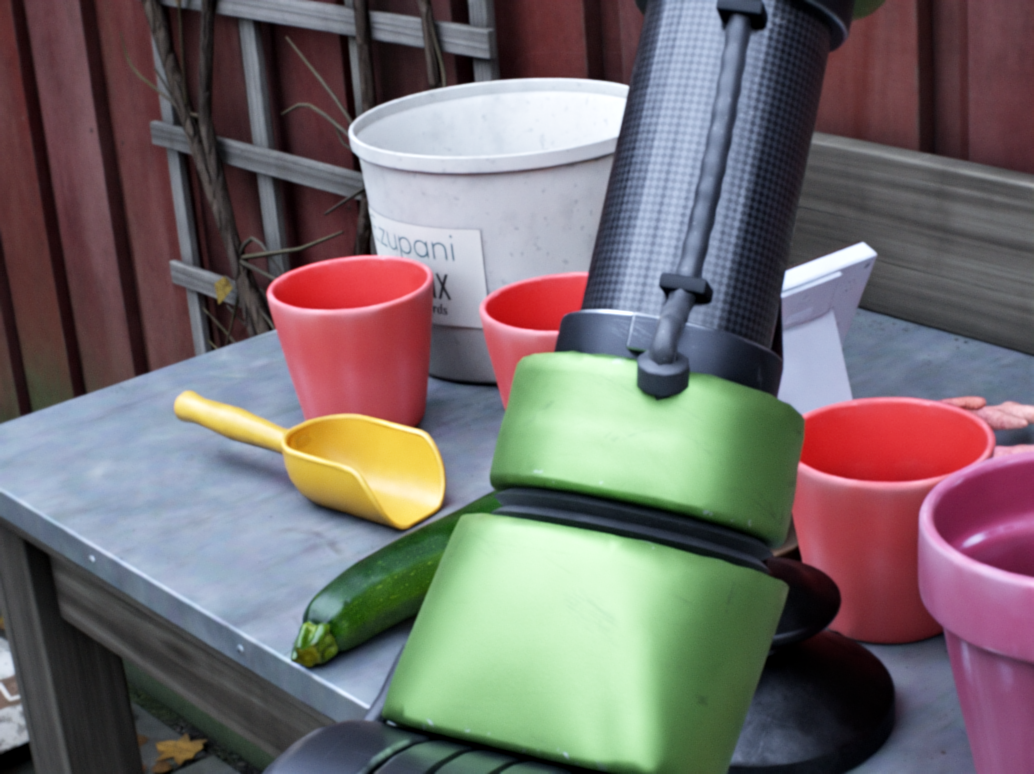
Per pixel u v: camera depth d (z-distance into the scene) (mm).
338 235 1974
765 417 484
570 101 1448
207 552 1144
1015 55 1291
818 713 886
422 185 1293
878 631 982
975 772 875
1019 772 828
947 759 887
